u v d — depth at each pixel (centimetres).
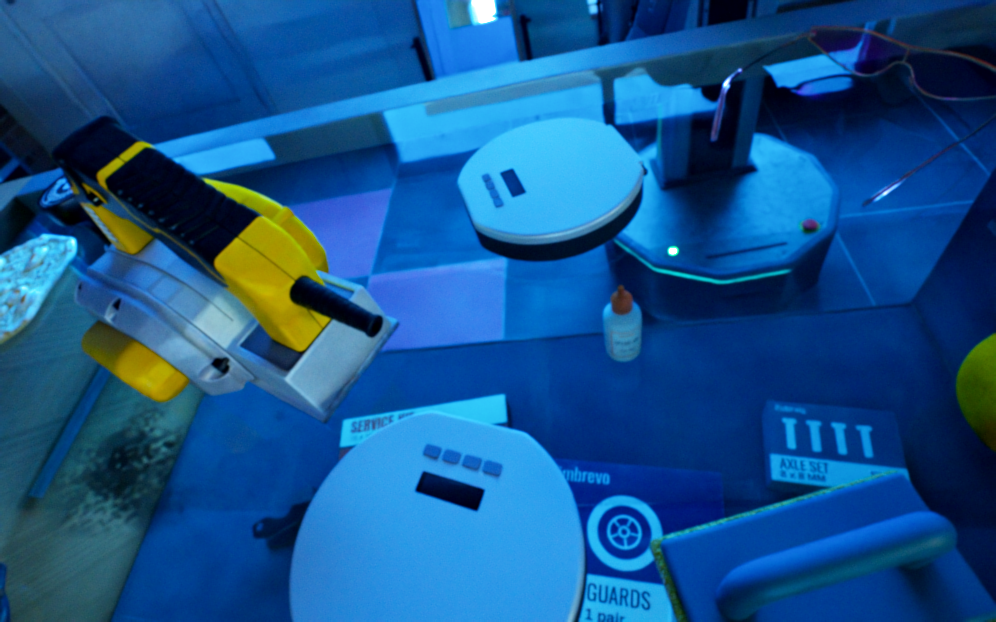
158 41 226.6
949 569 18.3
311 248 35.0
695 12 102.4
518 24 214.0
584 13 208.9
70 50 231.0
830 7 46.7
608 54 50.5
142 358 29.8
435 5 195.9
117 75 240.4
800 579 16.2
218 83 242.3
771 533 20.5
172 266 30.8
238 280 24.8
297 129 56.7
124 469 32.5
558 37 217.4
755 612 19.0
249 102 249.4
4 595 27.7
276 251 25.7
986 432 19.3
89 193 27.1
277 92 244.3
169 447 32.7
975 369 20.3
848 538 16.6
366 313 24.9
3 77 241.7
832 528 20.1
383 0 208.9
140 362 29.7
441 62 209.6
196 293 30.4
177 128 262.9
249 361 30.1
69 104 253.1
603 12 78.6
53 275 48.8
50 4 213.7
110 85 244.7
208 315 30.4
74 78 241.8
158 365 30.1
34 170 269.2
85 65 236.7
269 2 211.2
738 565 20.1
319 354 30.0
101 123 26.1
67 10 216.8
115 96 249.5
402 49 225.1
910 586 18.3
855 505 20.4
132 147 25.8
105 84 244.4
